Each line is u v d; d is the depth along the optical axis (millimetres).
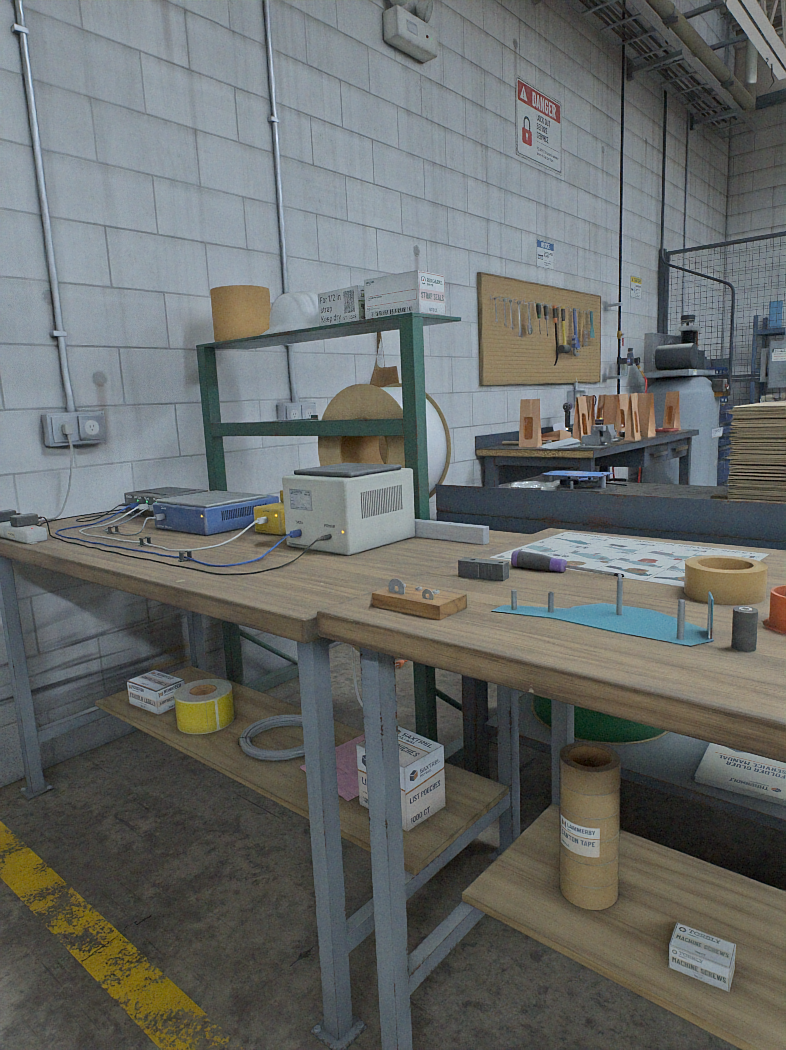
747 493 1632
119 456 2450
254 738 2035
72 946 1556
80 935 1588
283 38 2846
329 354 3191
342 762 1856
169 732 2098
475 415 4154
